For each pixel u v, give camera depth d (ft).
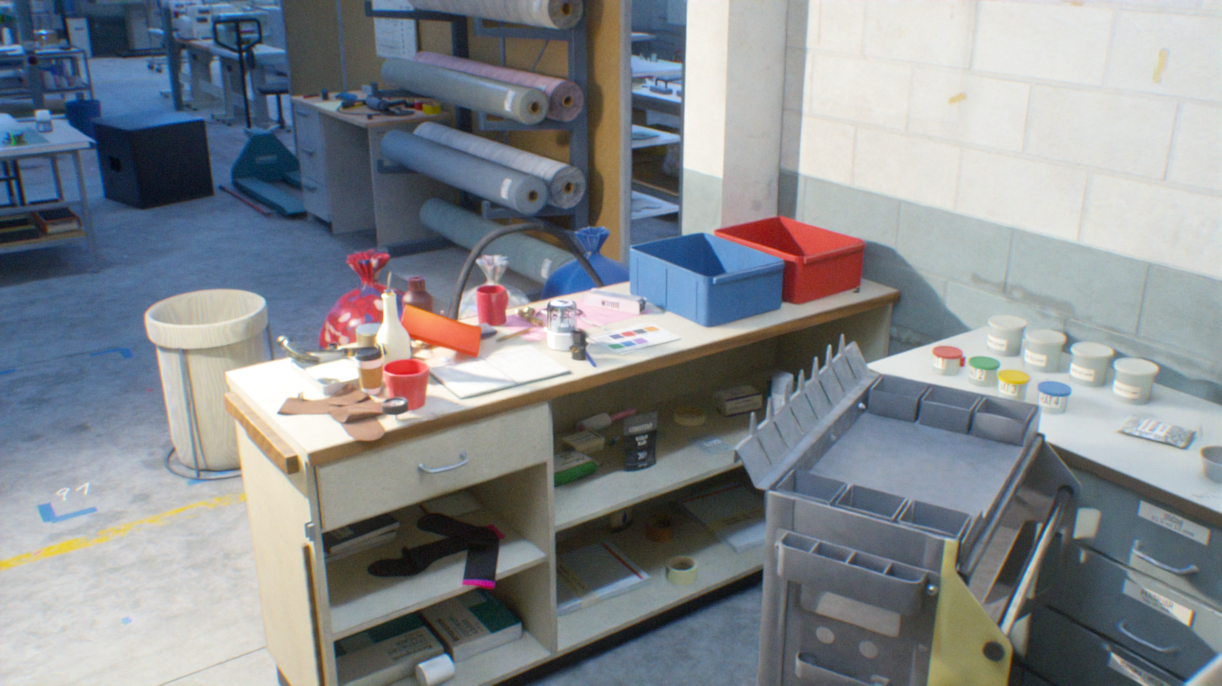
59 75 36.610
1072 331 9.849
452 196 23.098
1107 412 8.755
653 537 11.856
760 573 11.769
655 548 11.756
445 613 10.378
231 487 13.717
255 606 11.379
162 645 10.775
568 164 19.527
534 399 8.988
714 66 11.689
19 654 10.642
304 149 24.219
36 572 11.957
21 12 30.295
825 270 11.009
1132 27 8.831
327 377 9.167
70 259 22.618
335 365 9.408
